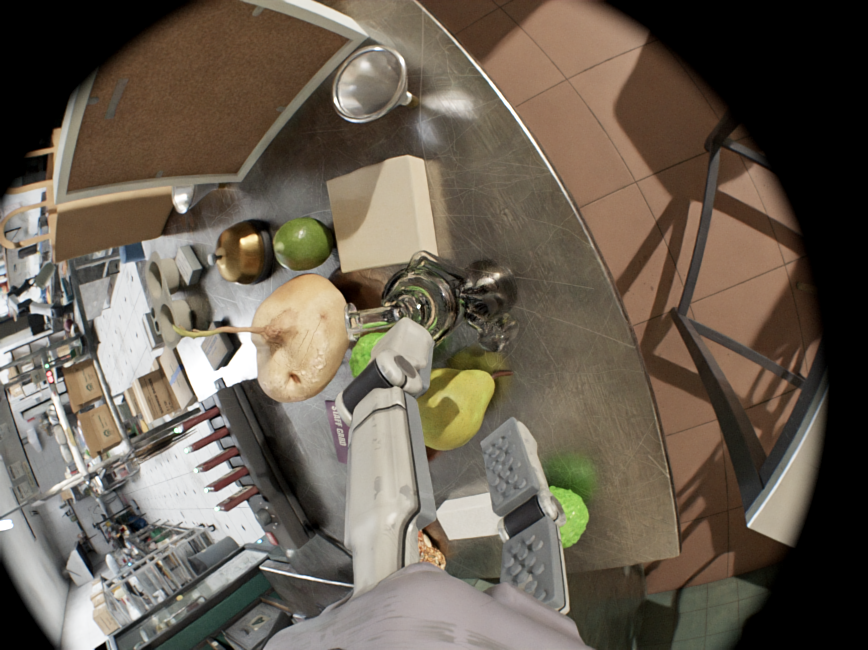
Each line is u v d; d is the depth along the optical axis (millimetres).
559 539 82
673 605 1081
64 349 4203
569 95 858
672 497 262
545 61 840
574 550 335
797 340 673
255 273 426
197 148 316
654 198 850
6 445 1165
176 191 410
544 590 64
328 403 458
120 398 4790
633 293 997
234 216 450
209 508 3718
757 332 769
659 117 726
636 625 1021
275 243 333
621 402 269
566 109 886
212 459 581
